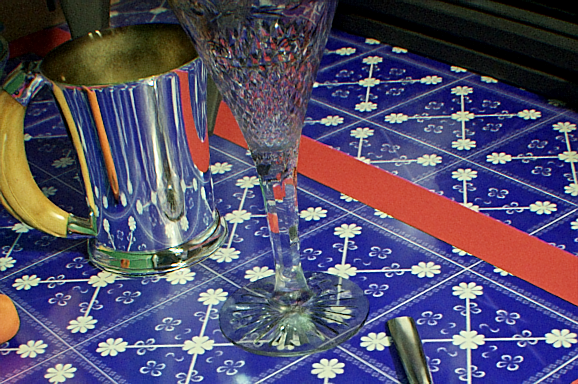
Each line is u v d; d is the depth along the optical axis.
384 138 0.752
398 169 0.714
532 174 0.694
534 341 0.556
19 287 0.642
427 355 0.555
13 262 0.666
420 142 0.742
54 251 0.671
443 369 0.545
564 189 0.676
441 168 0.710
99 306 0.618
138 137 0.589
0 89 0.603
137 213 0.617
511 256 0.620
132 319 0.604
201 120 0.612
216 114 0.657
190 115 0.599
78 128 0.593
